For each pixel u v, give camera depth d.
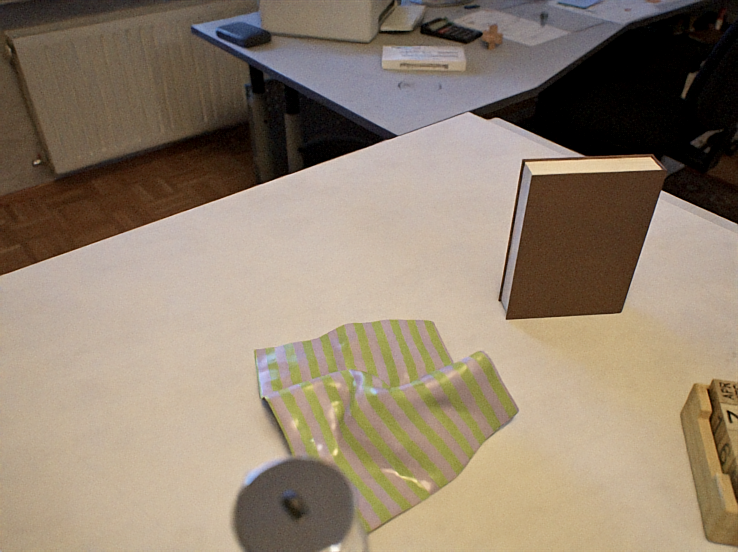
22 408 0.681
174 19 2.503
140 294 0.834
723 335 0.780
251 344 0.762
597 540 0.567
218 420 0.671
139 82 2.544
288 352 0.743
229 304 0.820
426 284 0.855
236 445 0.645
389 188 1.057
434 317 0.803
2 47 2.314
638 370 0.732
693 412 0.640
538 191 0.687
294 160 1.933
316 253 0.910
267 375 0.712
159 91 2.606
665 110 2.095
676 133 1.970
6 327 0.782
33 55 2.259
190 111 2.739
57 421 0.668
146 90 2.570
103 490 0.603
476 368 0.628
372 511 0.579
